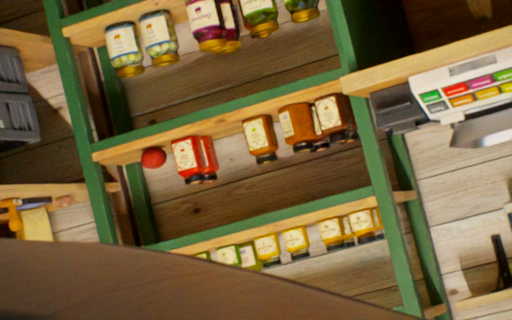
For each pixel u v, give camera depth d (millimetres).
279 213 3284
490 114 2970
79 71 3795
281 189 3589
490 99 2917
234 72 3637
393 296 3482
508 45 2781
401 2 3454
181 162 3412
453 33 3412
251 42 3622
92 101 3719
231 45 3475
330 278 3540
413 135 3469
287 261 3581
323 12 3554
